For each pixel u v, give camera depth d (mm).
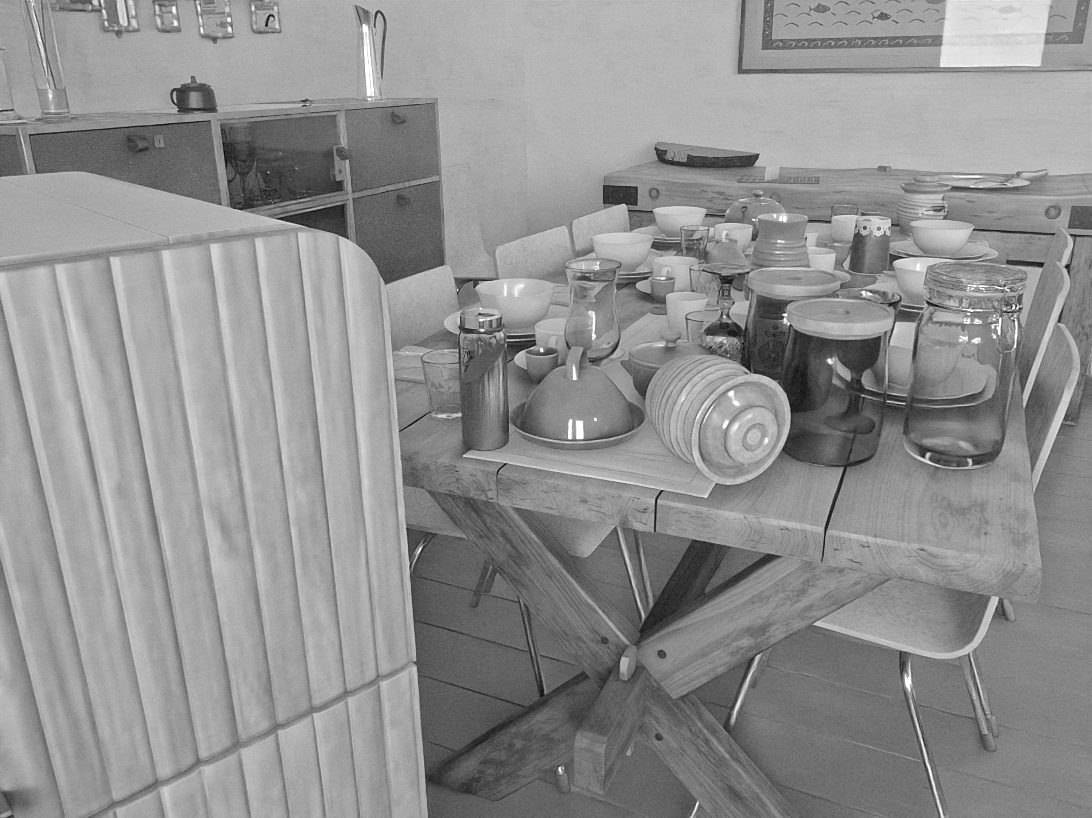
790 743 1748
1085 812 1578
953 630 1321
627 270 2062
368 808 791
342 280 649
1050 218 3058
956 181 3361
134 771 638
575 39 4216
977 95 3594
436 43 3688
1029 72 3496
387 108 2835
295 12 2960
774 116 3946
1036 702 1848
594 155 4353
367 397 684
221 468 623
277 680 697
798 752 1725
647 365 1258
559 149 4420
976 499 1012
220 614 653
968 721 1799
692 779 1418
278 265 612
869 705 1847
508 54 4212
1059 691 1879
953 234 2120
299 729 721
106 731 617
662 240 2405
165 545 612
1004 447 1146
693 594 1623
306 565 687
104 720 614
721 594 1297
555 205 4523
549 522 1630
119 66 2412
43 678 581
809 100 3865
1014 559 892
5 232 631
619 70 4173
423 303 1793
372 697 762
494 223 4315
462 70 3886
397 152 2912
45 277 523
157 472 595
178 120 2134
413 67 3572
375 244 2877
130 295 556
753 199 2472
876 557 943
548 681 1933
